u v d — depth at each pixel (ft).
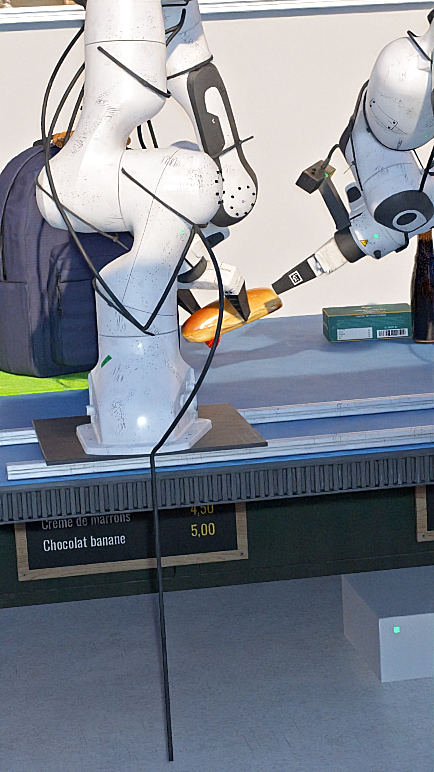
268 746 9.399
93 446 7.862
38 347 10.235
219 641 11.132
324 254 9.261
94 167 7.943
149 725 9.790
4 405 9.567
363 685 10.222
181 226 7.944
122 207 7.938
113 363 8.039
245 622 11.476
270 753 9.304
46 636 11.417
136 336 8.042
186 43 8.657
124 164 7.940
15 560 13.779
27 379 10.283
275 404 9.184
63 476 7.837
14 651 11.158
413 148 8.376
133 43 7.888
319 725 9.653
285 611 11.657
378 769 9.020
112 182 7.923
